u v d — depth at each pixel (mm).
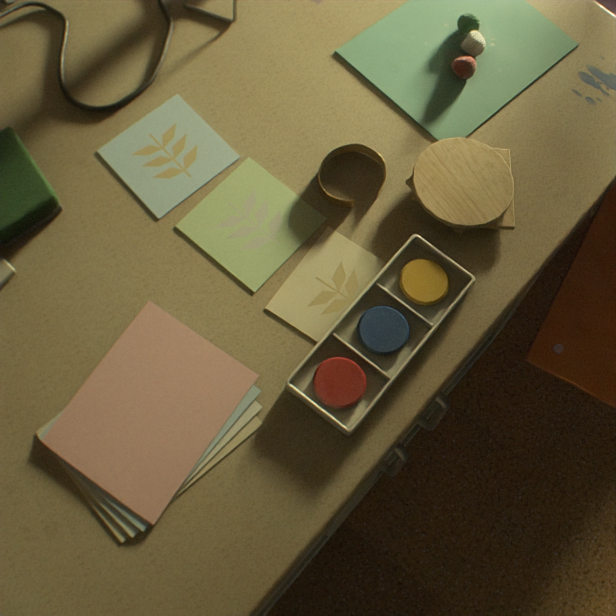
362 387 652
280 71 757
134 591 551
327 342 664
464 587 1479
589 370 1706
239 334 651
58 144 669
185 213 678
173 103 713
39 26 707
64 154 667
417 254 716
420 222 734
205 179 694
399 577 1456
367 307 685
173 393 614
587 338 1734
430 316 697
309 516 610
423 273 704
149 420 600
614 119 838
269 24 775
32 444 570
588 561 1559
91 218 652
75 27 718
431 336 695
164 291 647
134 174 677
